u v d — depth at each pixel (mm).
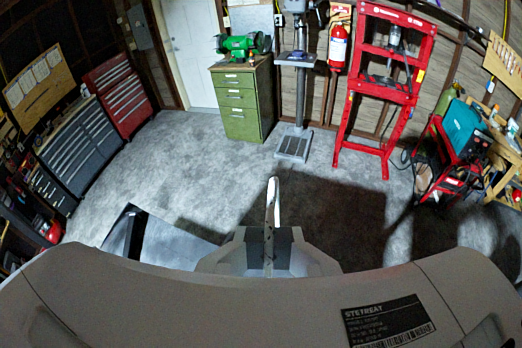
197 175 1858
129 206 586
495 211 1062
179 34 1829
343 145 1843
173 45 1980
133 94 2184
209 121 2454
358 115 1909
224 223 1504
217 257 72
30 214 1194
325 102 1900
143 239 503
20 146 945
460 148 803
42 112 1179
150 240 500
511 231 789
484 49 568
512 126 629
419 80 990
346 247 1274
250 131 1946
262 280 51
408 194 1475
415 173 1399
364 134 1988
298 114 1861
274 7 1277
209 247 482
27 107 926
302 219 1466
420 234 1214
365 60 1360
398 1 840
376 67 1424
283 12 1354
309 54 1296
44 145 1117
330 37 1243
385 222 1348
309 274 61
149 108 2550
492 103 840
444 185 1015
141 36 1828
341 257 1234
